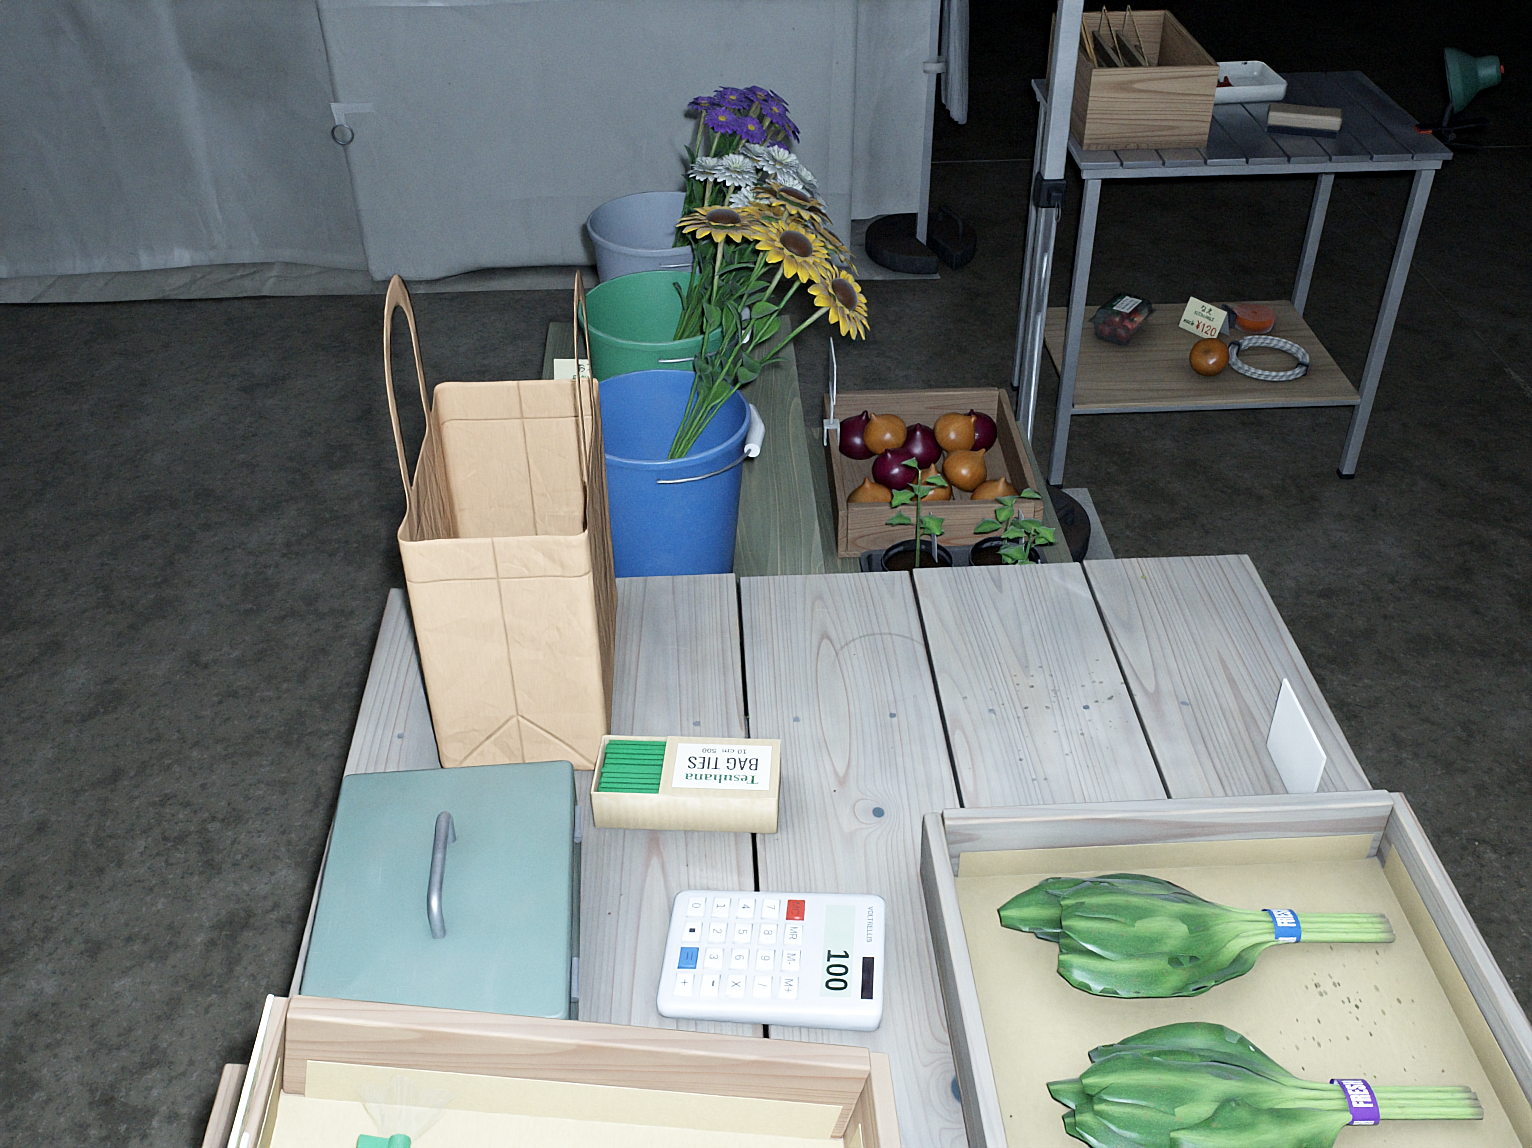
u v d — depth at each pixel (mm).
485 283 3422
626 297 1801
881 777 1138
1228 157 2356
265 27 3213
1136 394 2647
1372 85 2622
